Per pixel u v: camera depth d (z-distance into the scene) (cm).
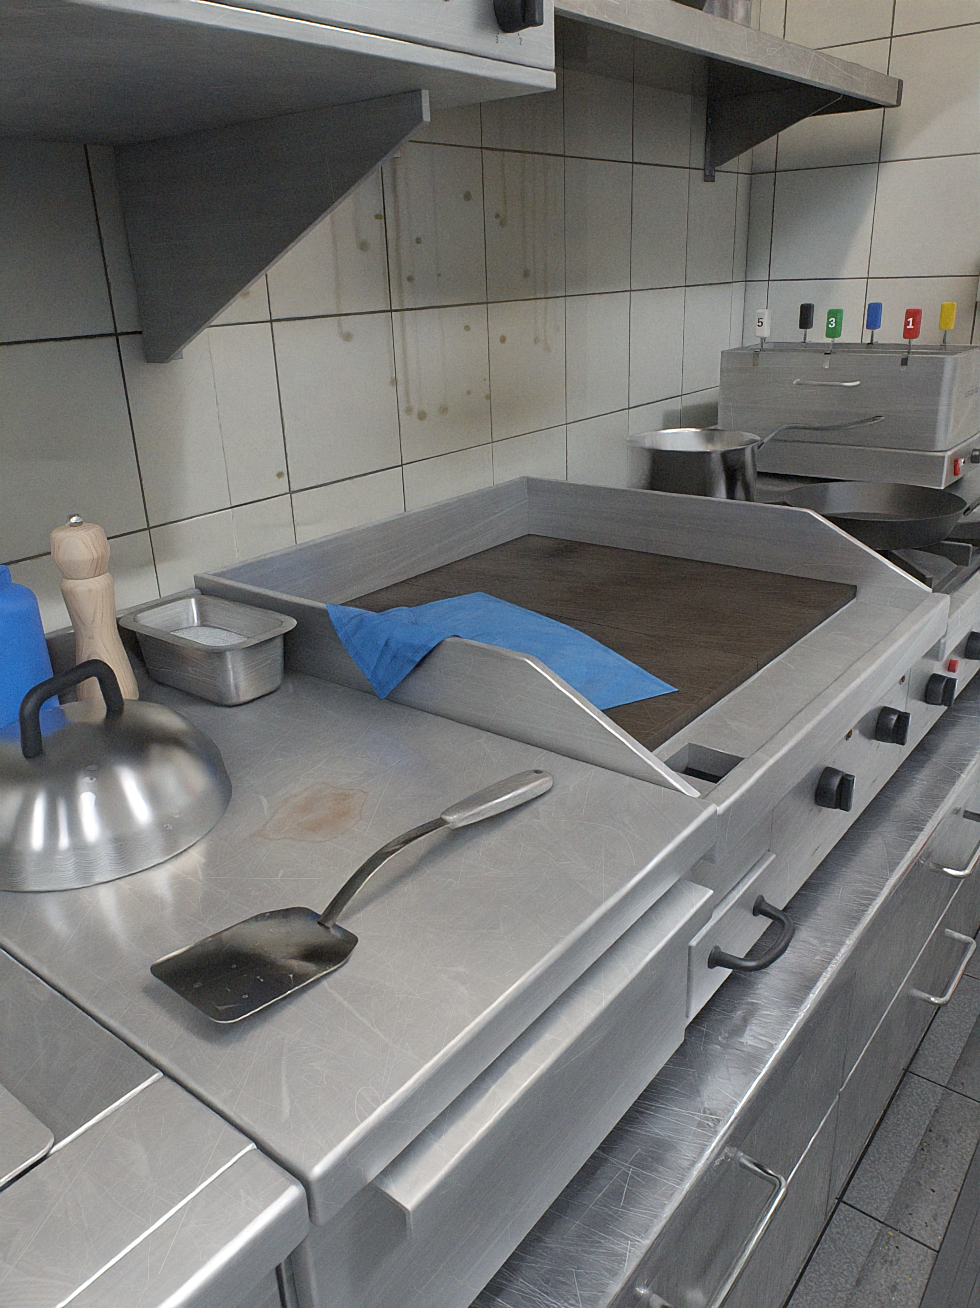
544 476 162.1
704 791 79.7
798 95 169.4
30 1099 48.1
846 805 100.8
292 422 118.9
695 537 132.8
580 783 75.2
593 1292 66.9
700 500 130.7
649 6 107.7
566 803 72.5
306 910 61.3
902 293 186.5
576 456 168.3
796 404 166.5
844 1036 108.8
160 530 107.7
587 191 155.8
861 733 109.9
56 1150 45.4
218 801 72.0
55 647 93.4
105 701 73.9
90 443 99.3
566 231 153.6
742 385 171.4
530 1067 54.9
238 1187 43.0
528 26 67.2
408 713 88.2
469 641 83.9
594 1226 71.5
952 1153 146.3
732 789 75.1
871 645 107.7
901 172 180.5
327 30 56.6
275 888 63.8
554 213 150.3
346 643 90.1
